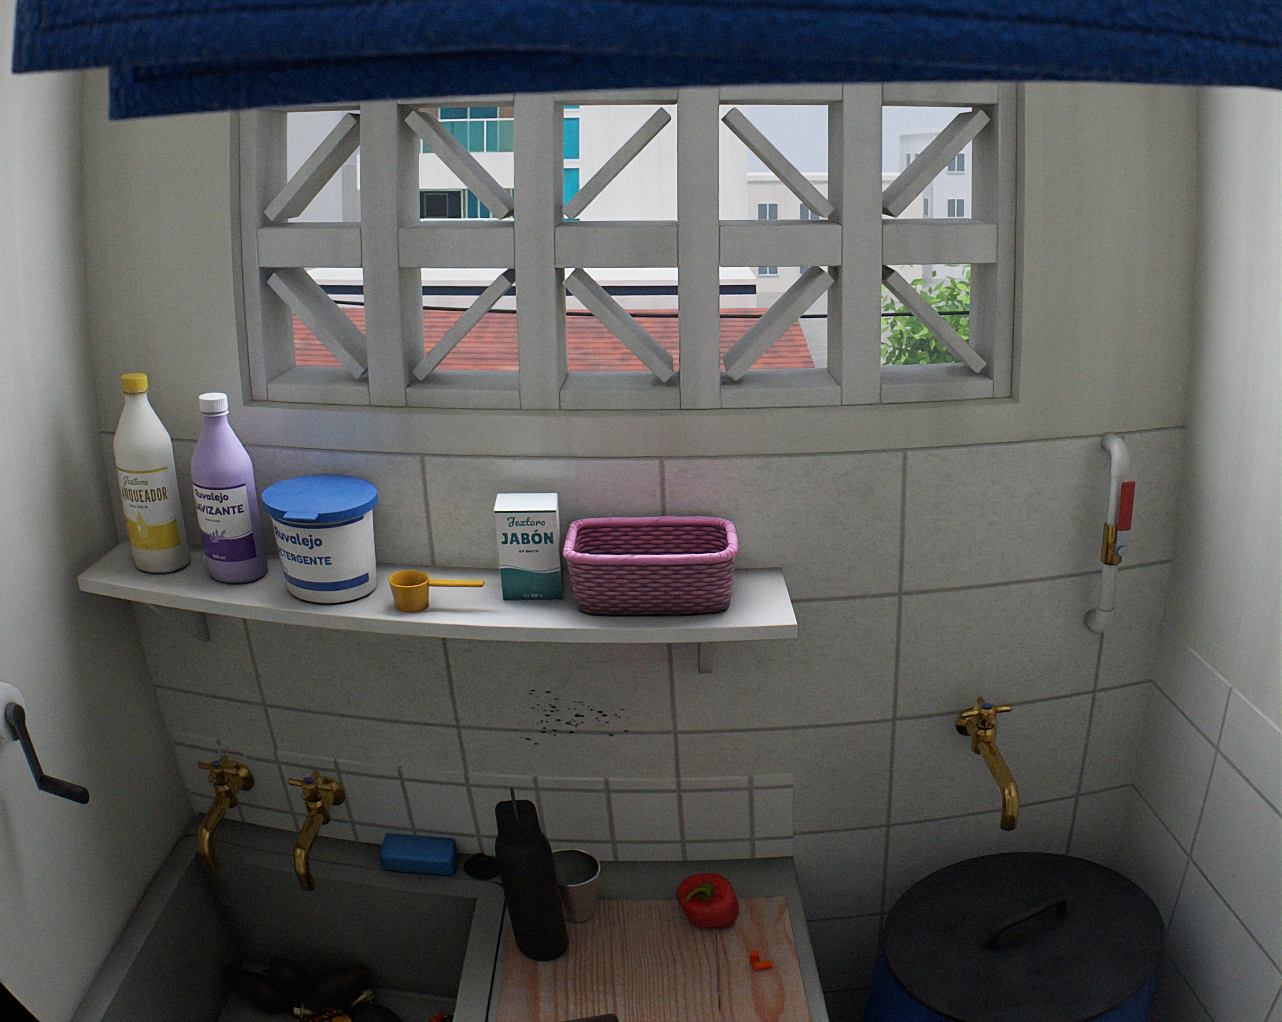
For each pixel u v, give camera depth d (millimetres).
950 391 1255
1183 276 1257
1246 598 1071
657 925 1052
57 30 163
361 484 1087
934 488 1223
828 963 1257
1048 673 1263
